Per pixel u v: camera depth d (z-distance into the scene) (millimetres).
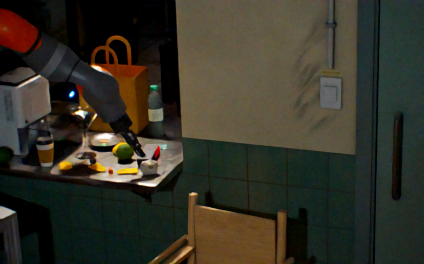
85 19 8503
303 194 3894
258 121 3851
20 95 4026
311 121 3779
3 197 4374
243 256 3735
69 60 3691
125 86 4320
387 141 3705
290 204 3927
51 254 4394
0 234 4449
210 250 3795
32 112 4113
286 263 3629
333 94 3698
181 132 4389
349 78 3673
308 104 3760
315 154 3820
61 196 4271
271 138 3858
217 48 3804
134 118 4360
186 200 4076
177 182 4061
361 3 3551
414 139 3669
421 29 3523
